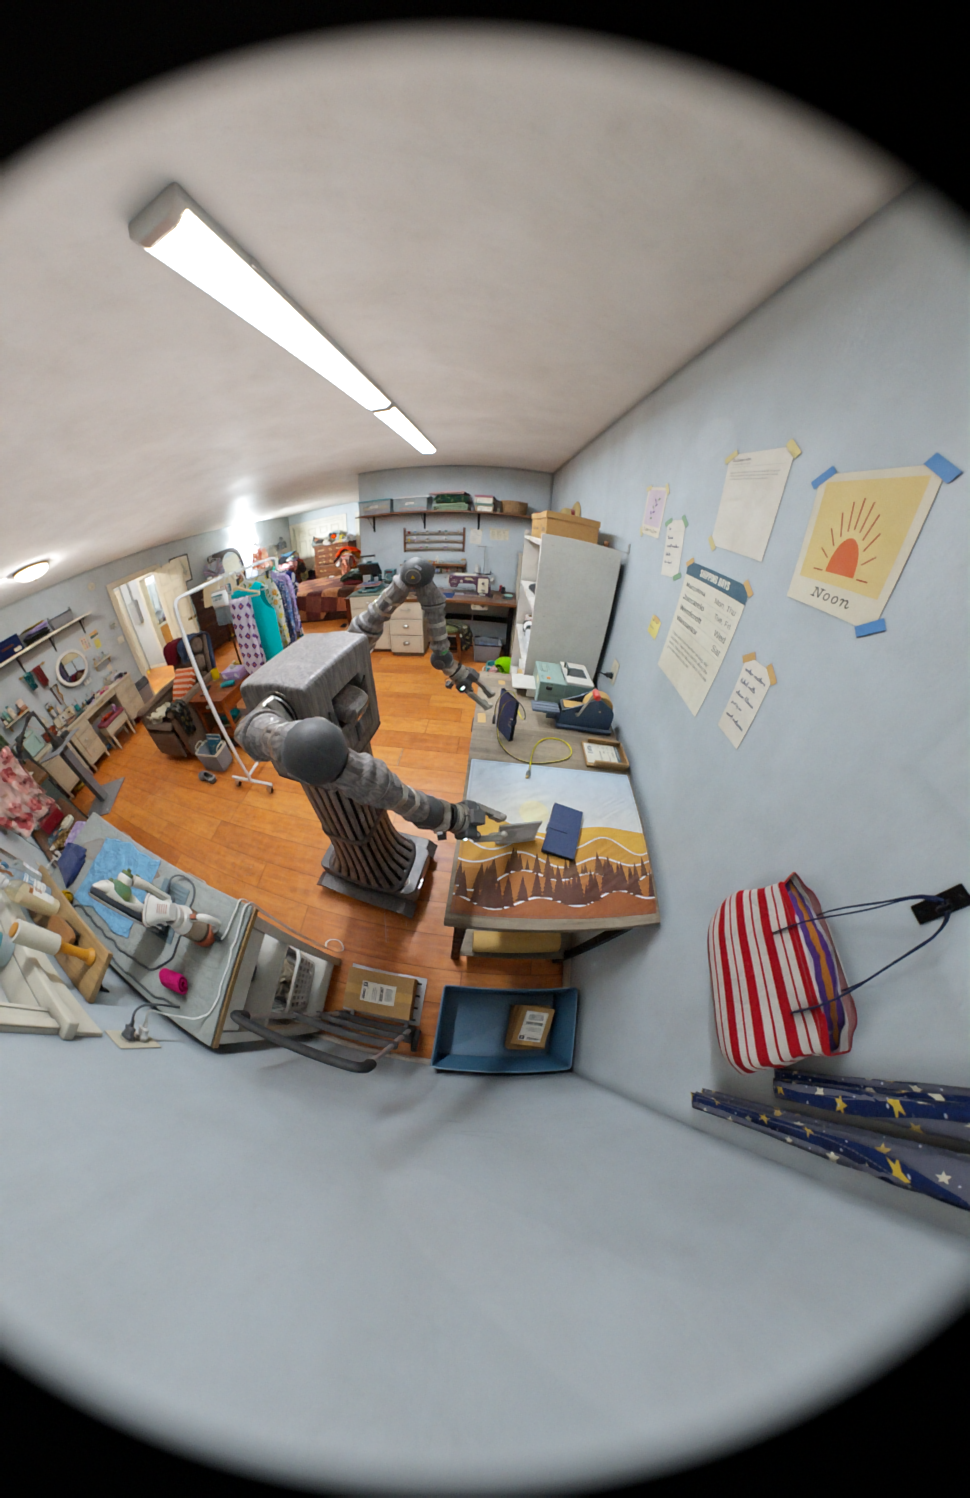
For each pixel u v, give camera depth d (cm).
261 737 45.6
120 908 36.3
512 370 42.0
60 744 113.8
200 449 58.5
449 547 294.2
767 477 18.4
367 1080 52.6
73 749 162.0
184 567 299.3
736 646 44.7
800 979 13.0
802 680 26.7
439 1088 55.5
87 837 63.7
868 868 12.0
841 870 16.3
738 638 43.5
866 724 14.5
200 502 142.6
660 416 37.6
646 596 86.9
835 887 16.6
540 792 95.8
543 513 112.5
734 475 25.8
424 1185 12.4
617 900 68.5
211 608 372.8
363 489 240.2
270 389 37.0
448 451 162.5
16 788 32.2
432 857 162.8
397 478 230.2
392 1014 95.6
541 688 125.1
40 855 61.0
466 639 307.8
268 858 163.7
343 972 120.4
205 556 335.5
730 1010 20.5
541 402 63.6
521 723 120.6
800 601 23.2
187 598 281.6
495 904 70.0
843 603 14.7
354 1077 52.5
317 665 65.6
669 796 75.4
